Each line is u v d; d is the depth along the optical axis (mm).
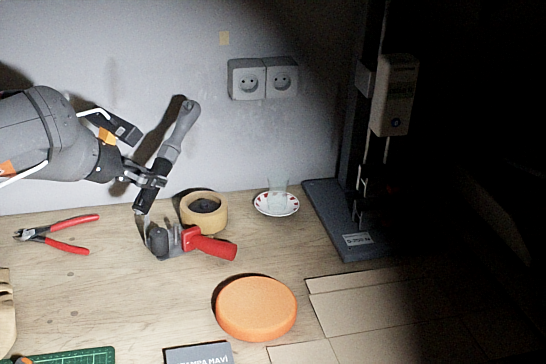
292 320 1100
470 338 1106
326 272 1246
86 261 1240
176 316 1122
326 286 1199
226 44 1283
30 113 830
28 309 1119
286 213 1401
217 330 1097
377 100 1225
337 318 1131
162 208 1410
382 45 1251
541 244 1273
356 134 1385
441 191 1528
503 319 1147
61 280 1189
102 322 1101
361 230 1340
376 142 1411
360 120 1367
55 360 1018
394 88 1190
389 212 1325
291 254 1290
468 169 1434
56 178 958
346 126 1407
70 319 1103
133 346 1056
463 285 1231
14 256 1243
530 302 1198
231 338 1083
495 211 1356
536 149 1515
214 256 1272
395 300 1179
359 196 1455
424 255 1308
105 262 1240
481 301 1194
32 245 1275
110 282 1191
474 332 1118
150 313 1125
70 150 933
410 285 1216
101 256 1255
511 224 1304
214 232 1330
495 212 1356
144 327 1095
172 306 1143
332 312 1143
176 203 1430
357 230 1339
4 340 1017
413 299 1184
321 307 1153
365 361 1049
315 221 1395
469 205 1480
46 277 1194
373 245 1296
